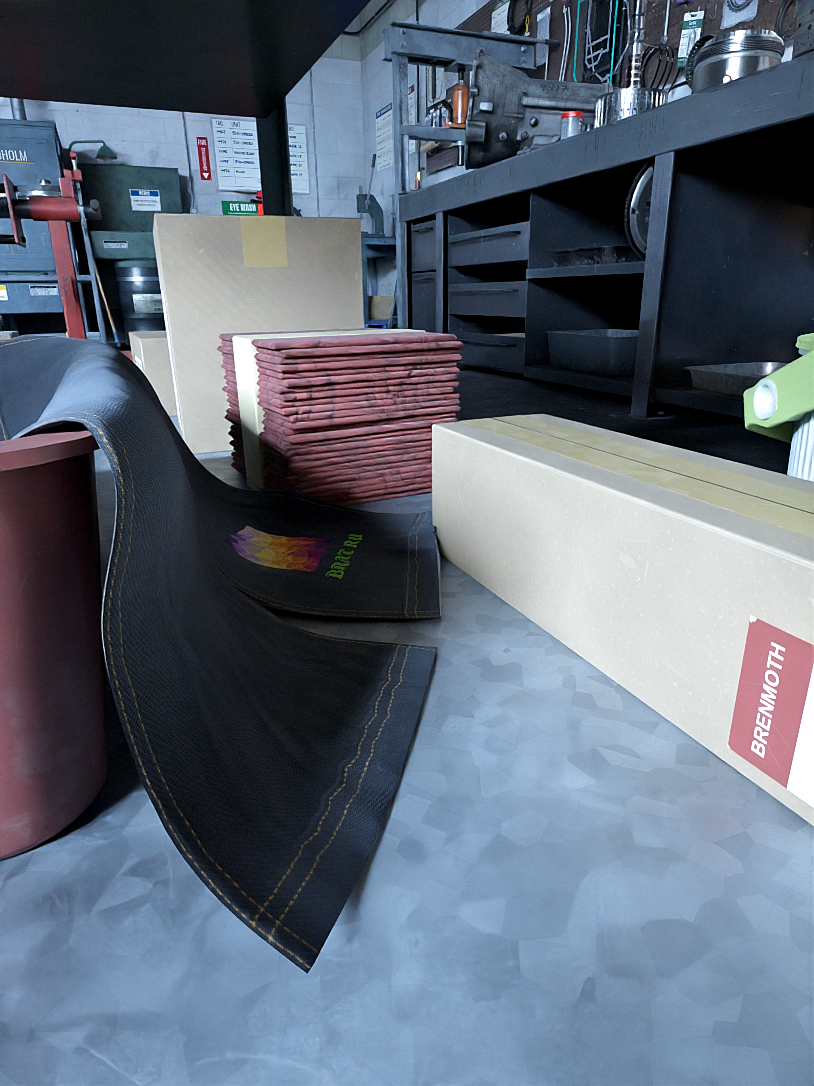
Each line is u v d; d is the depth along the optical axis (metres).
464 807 0.228
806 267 2.365
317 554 0.443
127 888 0.198
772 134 2.139
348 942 0.181
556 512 0.319
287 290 0.726
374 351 0.517
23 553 0.175
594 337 2.492
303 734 0.251
